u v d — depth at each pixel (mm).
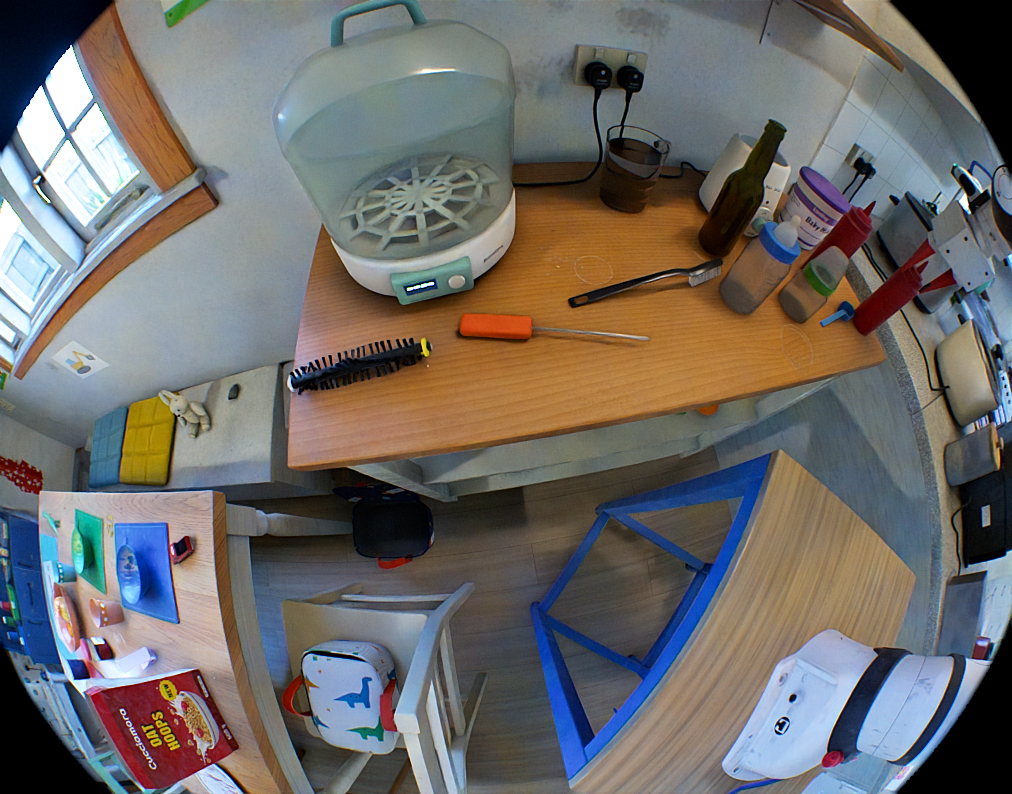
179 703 229
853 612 215
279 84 279
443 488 947
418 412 350
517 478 1048
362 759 571
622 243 430
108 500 446
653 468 1197
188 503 456
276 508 1174
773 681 202
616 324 381
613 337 375
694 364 360
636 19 254
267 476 785
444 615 656
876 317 327
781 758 117
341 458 334
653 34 275
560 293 399
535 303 394
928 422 296
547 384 357
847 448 555
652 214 455
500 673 950
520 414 346
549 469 1055
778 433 834
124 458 763
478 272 382
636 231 440
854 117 271
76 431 971
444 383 361
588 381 356
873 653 123
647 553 1086
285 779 274
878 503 438
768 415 703
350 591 968
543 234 437
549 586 1064
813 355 362
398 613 658
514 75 361
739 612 246
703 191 444
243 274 614
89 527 406
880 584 218
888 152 299
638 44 298
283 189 462
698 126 438
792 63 236
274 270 637
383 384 363
